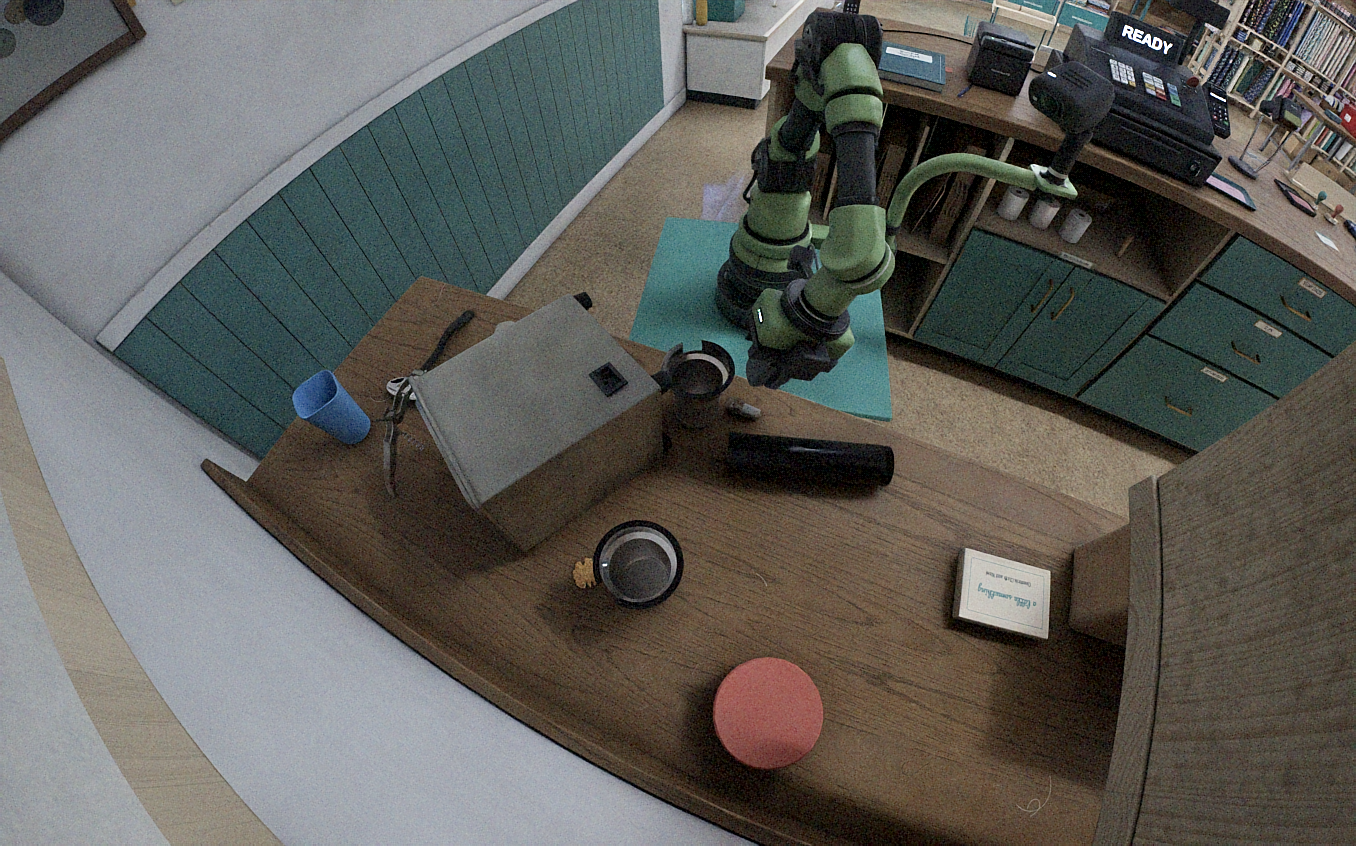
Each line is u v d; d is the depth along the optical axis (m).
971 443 1.464
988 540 0.465
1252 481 0.116
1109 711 0.346
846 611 0.448
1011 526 0.470
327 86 0.985
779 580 0.472
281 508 0.565
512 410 0.430
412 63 1.173
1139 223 1.120
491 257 1.846
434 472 0.576
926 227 1.369
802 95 0.419
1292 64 2.381
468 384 0.450
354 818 0.121
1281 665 0.078
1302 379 0.789
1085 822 0.294
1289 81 2.551
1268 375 0.865
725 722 0.369
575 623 0.468
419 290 0.766
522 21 1.446
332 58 0.960
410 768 0.179
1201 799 0.083
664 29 2.347
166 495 0.313
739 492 0.529
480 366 0.462
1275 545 0.097
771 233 0.670
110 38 0.515
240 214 0.917
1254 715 0.080
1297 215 0.694
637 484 0.545
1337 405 0.081
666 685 0.428
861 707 0.397
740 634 0.448
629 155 2.542
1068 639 0.395
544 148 1.873
